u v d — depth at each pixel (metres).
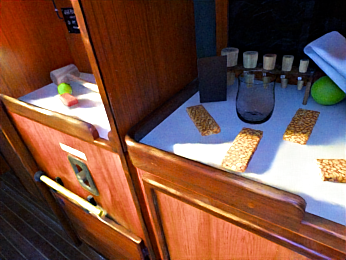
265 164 0.419
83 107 0.745
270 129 0.501
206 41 1.126
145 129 0.533
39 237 1.405
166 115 0.589
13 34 0.818
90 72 1.000
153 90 0.560
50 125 0.690
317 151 0.430
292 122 0.487
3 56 0.809
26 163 0.966
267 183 0.383
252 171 0.409
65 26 0.932
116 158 0.568
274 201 0.330
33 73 0.902
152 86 0.553
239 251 0.460
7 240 1.414
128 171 0.558
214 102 0.628
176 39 0.586
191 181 0.414
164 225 0.586
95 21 0.389
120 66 0.458
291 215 0.326
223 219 0.421
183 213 0.503
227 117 0.560
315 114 0.501
